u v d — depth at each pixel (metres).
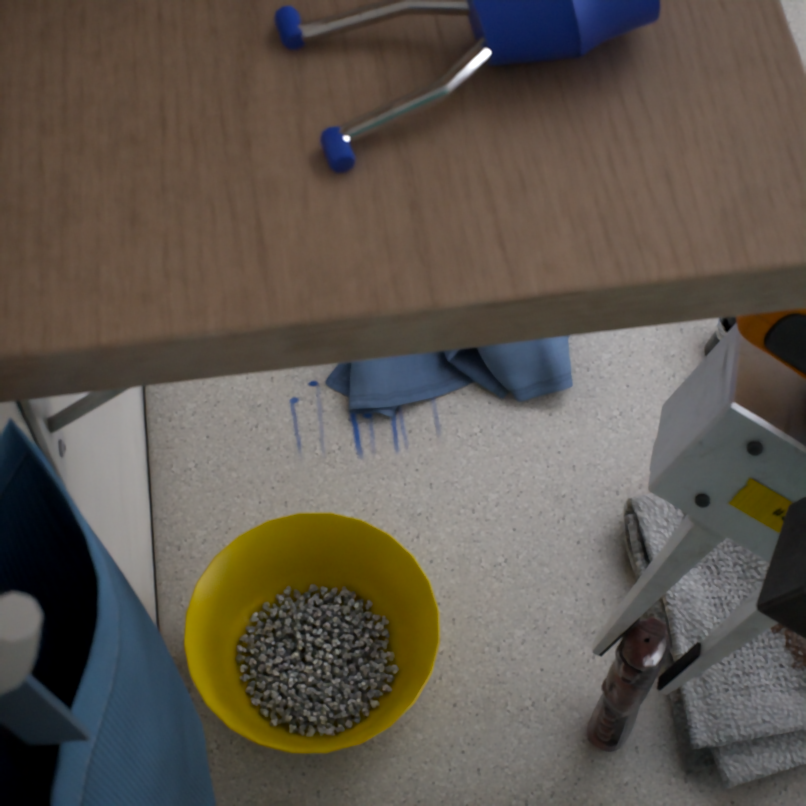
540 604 0.817
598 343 0.903
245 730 0.728
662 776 0.769
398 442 0.868
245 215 0.378
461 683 0.794
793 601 0.502
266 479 0.856
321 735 0.760
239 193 0.381
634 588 0.665
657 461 0.596
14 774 0.415
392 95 0.398
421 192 0.382
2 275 0.368
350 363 0.893
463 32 0.410
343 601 0.804
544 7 0.381
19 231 0.375
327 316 0.363
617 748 0.768
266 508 0.846
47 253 0.372
